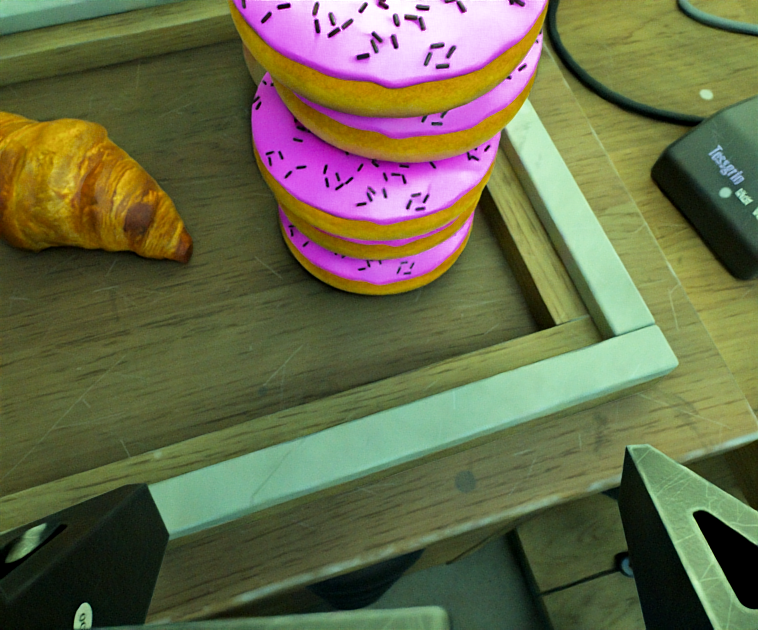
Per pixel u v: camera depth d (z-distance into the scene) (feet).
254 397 1.024
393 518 0.950
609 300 0.997
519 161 1.124
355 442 0.885
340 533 0.938
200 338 1.065
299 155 0.805
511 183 1.147
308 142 0.812
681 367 1.073
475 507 0.961
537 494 0.973
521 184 1.147
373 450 0.881
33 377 1.025
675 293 1.136
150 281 1.108
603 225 1.194
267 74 0.882
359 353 1.063
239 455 0.917
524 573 3.809
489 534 2.431
